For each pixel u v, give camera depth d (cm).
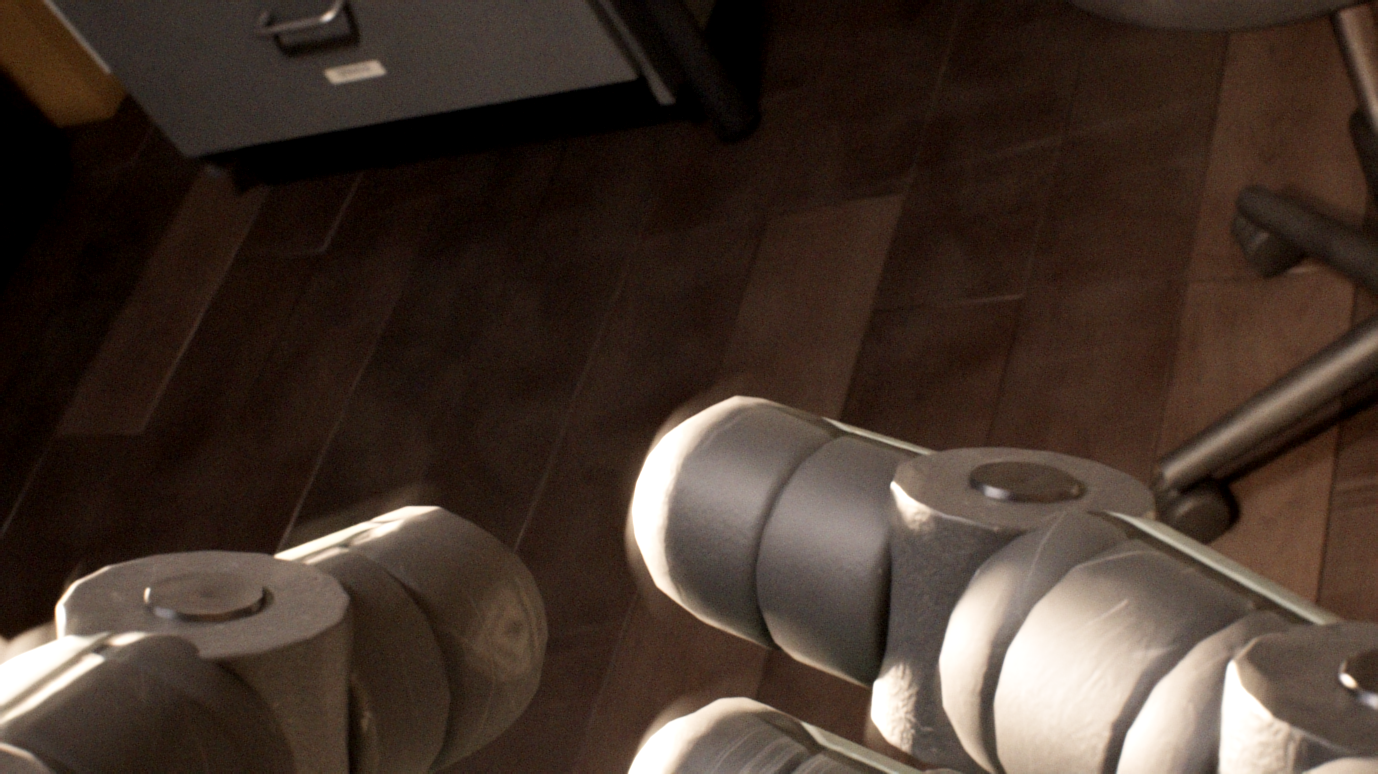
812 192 194.7
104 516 213.1
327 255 225.1
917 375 173.4
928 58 199.8
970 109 192.2
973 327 174.0
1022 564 11.7
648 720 162.5
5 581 213.9
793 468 13.4
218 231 238.8
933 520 12.2
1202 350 161.0
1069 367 166.2
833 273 186.2
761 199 197.5
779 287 188.3
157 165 255.9
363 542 14.2
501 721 14.5
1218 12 104.5
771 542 13.2
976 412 167.7
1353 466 147.6
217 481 207.9
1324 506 146.6
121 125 267.3
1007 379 168.4
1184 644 10.6
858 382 176.0
